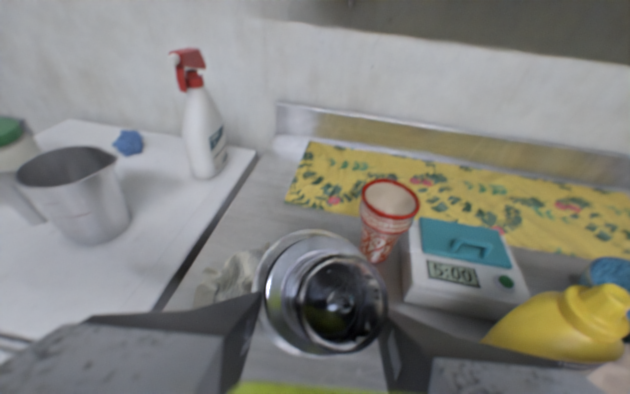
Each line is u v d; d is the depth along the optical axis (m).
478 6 0.504
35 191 0.381
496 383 0.063
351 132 0.685
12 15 0.662
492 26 0.519
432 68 0.580
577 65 0.534
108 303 0.404
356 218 0.508
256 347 0.330
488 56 0.549
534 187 0.630
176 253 0.478
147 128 0.802
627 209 0.597
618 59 0.517
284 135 0.716
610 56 0.516
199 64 0.527
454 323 0.373
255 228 0.470
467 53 0.552
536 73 0.553
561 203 0.593
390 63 0.587
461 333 0.363
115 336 0.064
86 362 0.055
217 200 0.586
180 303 0.362
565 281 0.441
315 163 0.629
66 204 0.405
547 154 0.636
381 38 0.562
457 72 0.576
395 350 0.095
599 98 0.562
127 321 0.073
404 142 0.678
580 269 0.462
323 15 0.554
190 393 0.051
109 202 0.452
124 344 0.062
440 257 0.392
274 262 0.133
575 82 0.552
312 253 0.122
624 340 0.318
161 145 0.723
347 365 0.324
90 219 0.439
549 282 0.437
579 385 0.066
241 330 0.088
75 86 0.755
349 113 0.659
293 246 0.123
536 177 0.665
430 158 0.690
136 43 0.653
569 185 0.648
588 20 0.490
